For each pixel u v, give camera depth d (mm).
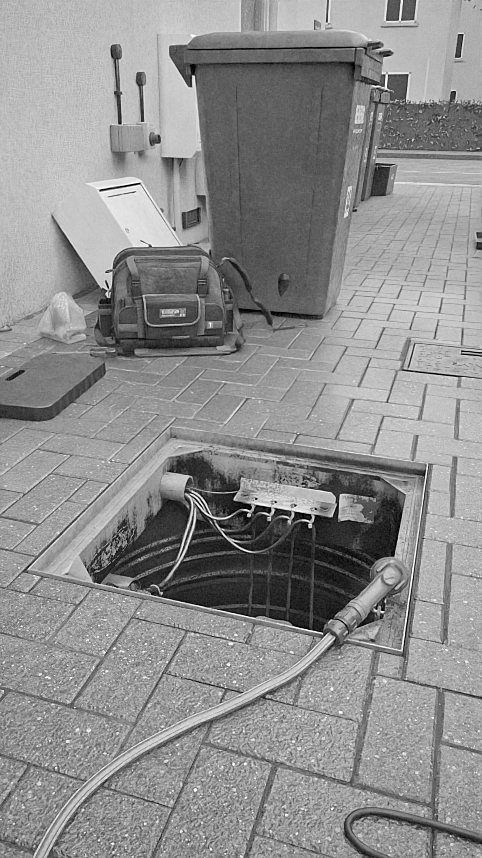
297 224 2669
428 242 4652
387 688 1011
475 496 1528
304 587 2060
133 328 2359
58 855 778
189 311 2328
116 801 838
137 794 849
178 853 781
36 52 2657
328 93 2426
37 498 1499
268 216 2690
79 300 3091
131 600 1187
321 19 7080
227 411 1951
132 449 1722
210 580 2078
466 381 2197
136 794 850
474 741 927
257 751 908
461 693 1008
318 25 6913
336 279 2940
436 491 1551
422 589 1226
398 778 873
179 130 3754
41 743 916
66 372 2104
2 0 2429
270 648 1088
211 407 1977
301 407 1986
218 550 2039
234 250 2790
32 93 2663
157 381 2166
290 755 902
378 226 5310
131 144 3278
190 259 2339
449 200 7057
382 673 1041
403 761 896
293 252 2725
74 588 1215
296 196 2622
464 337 2637
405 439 1793
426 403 2021
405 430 1847
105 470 1618
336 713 968
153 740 901
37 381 2031
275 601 2118
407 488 1625
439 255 4214
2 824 809
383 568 1202
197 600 2094
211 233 2799
